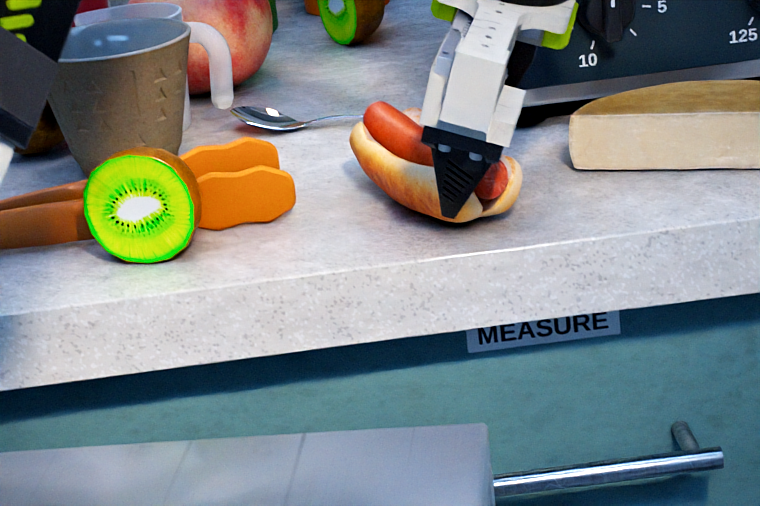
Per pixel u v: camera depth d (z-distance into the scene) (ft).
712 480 2.855
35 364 2.575
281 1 4.394
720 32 3.062
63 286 2.624
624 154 2.820
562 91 3.084
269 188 2.768
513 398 2.779
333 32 3.896
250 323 2.576
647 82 3.089
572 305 2.601
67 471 2.148
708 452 2.698
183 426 2.757
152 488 2.078
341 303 2.574
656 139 2.796
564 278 2.585
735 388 2.799
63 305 2.549
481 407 2.781
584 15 2.996
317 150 3.142
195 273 2.613
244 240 2.728
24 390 2.716
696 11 3.046
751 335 2.768
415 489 2.001
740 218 2.574
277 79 3.658
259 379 2.738
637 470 2.691
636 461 2.695
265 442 2.158
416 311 2.587
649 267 2.588
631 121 2.798
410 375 2.753
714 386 2.796
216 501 2.029
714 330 2.761
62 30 1.569
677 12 3.044
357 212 2.793
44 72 1.555
